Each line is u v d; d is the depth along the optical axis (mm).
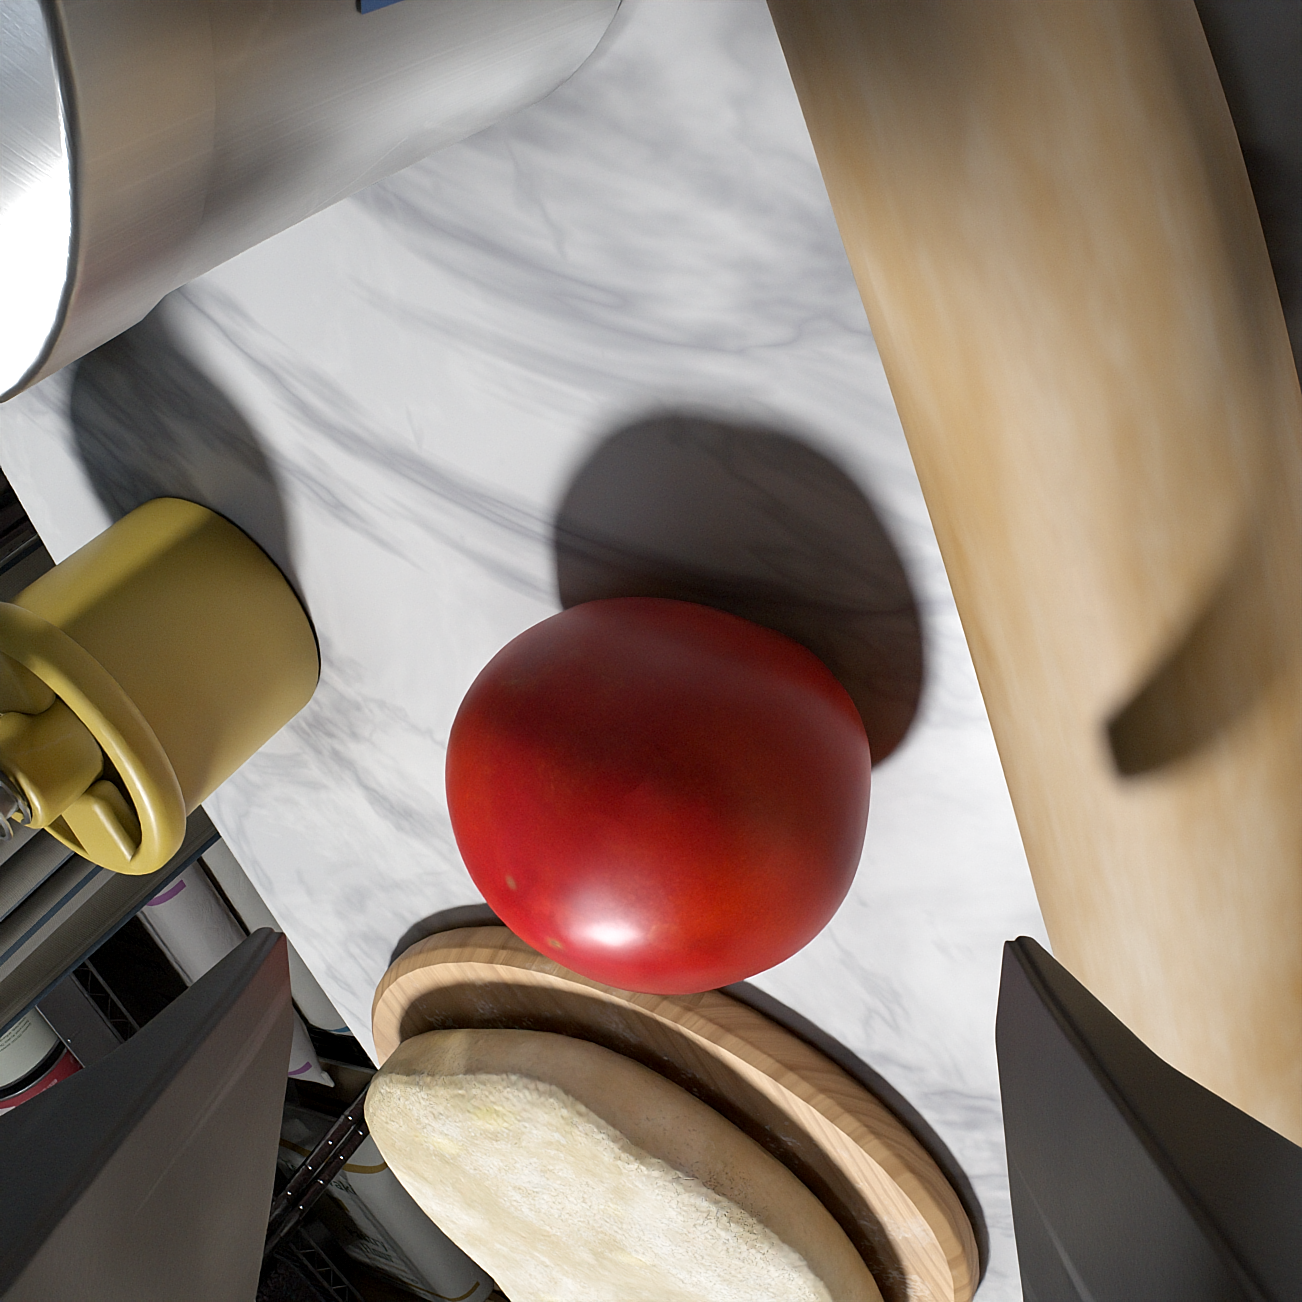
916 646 200
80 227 97
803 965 258
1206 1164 90
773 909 184
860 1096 268
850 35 110
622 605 199
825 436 186
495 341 205
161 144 100
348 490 242
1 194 94
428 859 302
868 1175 271
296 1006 1958
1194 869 142
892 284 124
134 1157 94
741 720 181
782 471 193
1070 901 156
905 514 187
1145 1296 91
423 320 209
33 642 227
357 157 132
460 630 249
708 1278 279
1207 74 112
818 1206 276
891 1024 256
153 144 99
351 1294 2374
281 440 243
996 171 110
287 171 121
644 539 214
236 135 109
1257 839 139
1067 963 166
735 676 184
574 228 186
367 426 230
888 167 116
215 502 264
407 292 207
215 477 259
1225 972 148
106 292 107
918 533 188
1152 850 142
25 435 286
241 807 333
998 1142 263
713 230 175
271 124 113
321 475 243
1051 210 111
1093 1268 102
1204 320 115
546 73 157
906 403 134
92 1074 101
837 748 189
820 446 188
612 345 195
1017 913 222
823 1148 272
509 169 185
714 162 169
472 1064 287
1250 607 128
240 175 114
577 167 179
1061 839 151
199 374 243
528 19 141
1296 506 127
